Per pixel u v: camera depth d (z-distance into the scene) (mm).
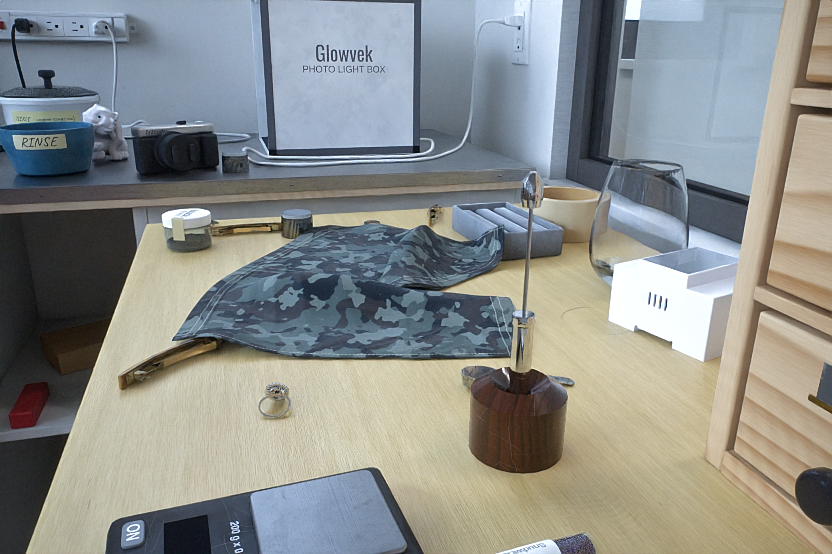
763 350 313
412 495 329
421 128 1506
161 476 341
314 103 1059
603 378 449
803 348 291
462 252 716
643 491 334
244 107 1387
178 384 435
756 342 317
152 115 1343
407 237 663
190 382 437
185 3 1296
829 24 266
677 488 337
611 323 540
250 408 407
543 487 336
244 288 584
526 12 1212
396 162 1044
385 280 583
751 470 328
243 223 833
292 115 1056
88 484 335
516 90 1291
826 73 269
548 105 1172
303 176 922
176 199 884
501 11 1328
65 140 884
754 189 311
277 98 1041
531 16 1206
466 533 304
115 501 322
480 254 700
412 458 359
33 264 1328
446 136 1365
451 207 931
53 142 875
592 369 462
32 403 999
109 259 1366
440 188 984
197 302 574
